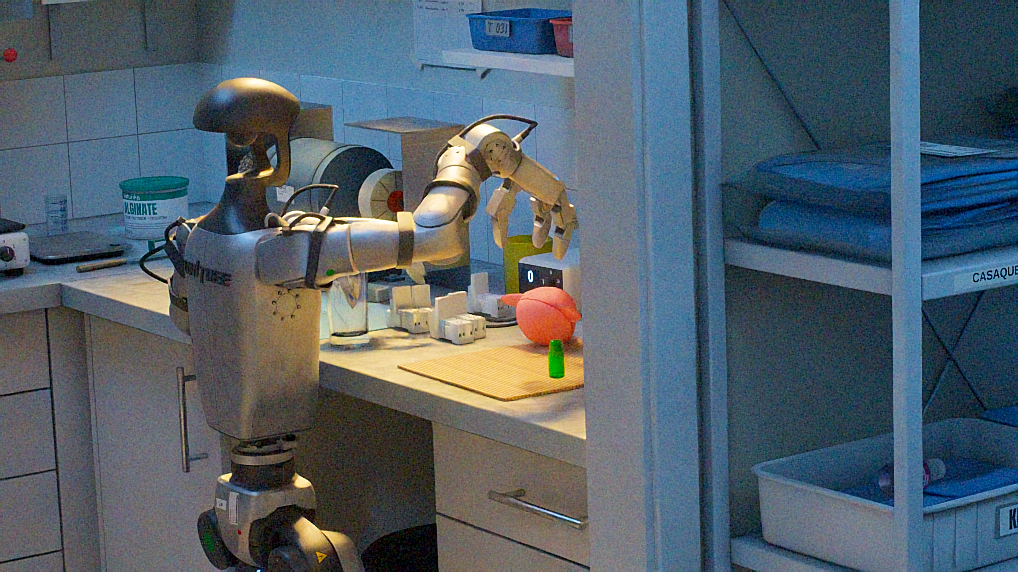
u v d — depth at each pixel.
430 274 4.236
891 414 3.060
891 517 2.707
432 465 4.303
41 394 4.431
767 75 2.882
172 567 4.263
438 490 3.556
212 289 3.516
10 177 4.968
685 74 2.797
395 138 4.604
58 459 4.466
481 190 4.403
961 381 3.119
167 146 5.153
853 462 2.973
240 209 3.509
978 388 3.138
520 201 4.312
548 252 4.072
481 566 3.493
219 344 3.528
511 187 3.574
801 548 2.835
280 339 3.493
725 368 2.872
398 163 4.607
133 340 4.268
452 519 3.541
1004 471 2.980
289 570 3.492
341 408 4.186
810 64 2.916
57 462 4.468
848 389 3.014
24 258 4.451
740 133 2.871
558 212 3.591
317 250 3.408
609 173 2.827
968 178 2.695
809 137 2.930
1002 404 3.165
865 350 3.022
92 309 4.286
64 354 4.446
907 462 2.622
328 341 3.817
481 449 3.454
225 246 3.481
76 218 5.059
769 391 2.944
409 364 3.620
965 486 2.924
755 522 2.958
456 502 3.522
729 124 2.860
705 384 2.871
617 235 2.831
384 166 4.244
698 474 2.882
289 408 3.536
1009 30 3.089
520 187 3.583
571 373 3.526
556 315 3.667
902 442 2.621
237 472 3.589
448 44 4.430
